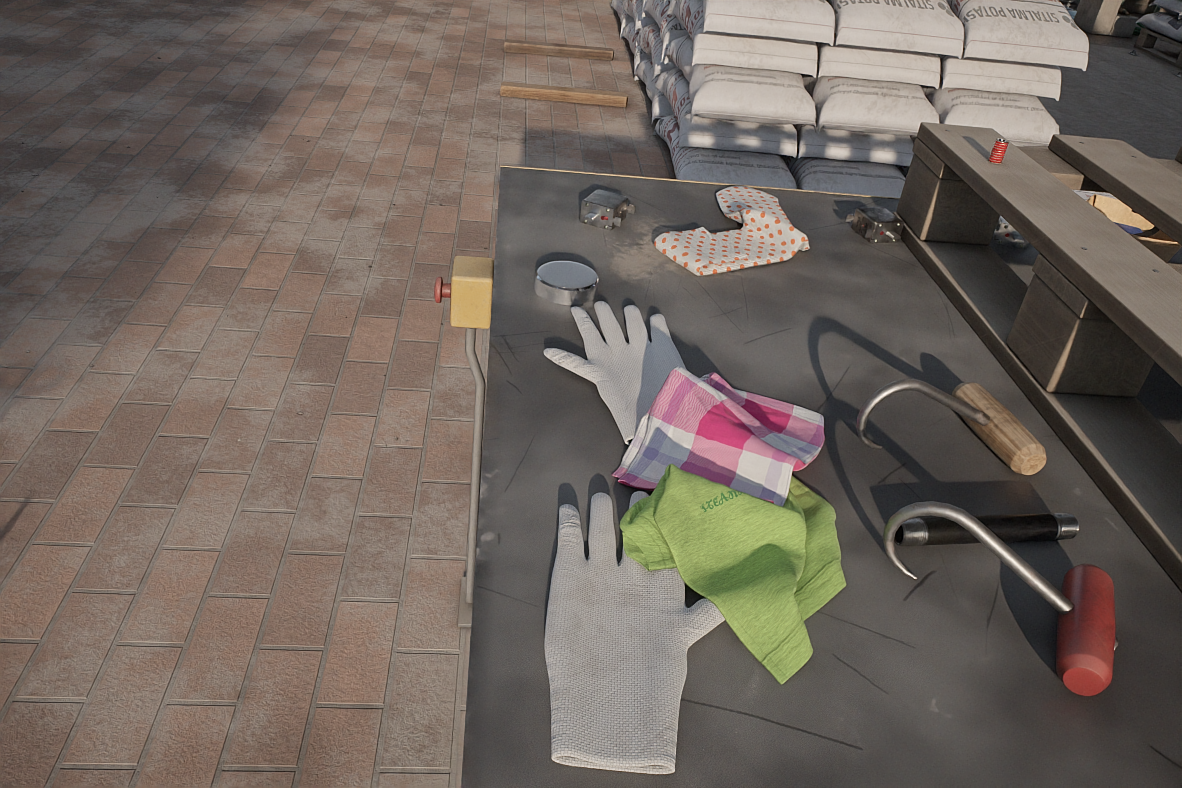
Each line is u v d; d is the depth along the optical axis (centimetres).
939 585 69.0
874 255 119.0
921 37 329.6
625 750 53.5
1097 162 113.7
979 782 55.2
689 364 91.6
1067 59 336.2
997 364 98.4
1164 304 80.4
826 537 70.0
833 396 89.5
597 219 116.5
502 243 110.0
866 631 64.3
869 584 68.3
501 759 53.0
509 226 114.3
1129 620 68.1
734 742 55.7
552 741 53.4
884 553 71.3
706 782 53.2
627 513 68.7
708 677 59.5
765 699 58.6
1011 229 125.5
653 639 60.6
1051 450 85.7
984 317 102.9
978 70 349.2
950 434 86.1
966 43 332.1
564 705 55.1
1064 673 60.7
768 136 359.9
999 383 95.0
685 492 68.3
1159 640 66.7
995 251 124.5
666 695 56.5
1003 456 81.8
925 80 347.8
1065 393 90.8
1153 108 566.1
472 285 133.7
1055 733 58.8
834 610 65.7
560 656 58.0
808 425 84.4
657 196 127.9
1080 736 58.8
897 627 65.0
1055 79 352.1
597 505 70.2
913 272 115.9
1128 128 519.8
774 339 97.7
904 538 71.0
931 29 329.7
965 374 95.8
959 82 349.3
